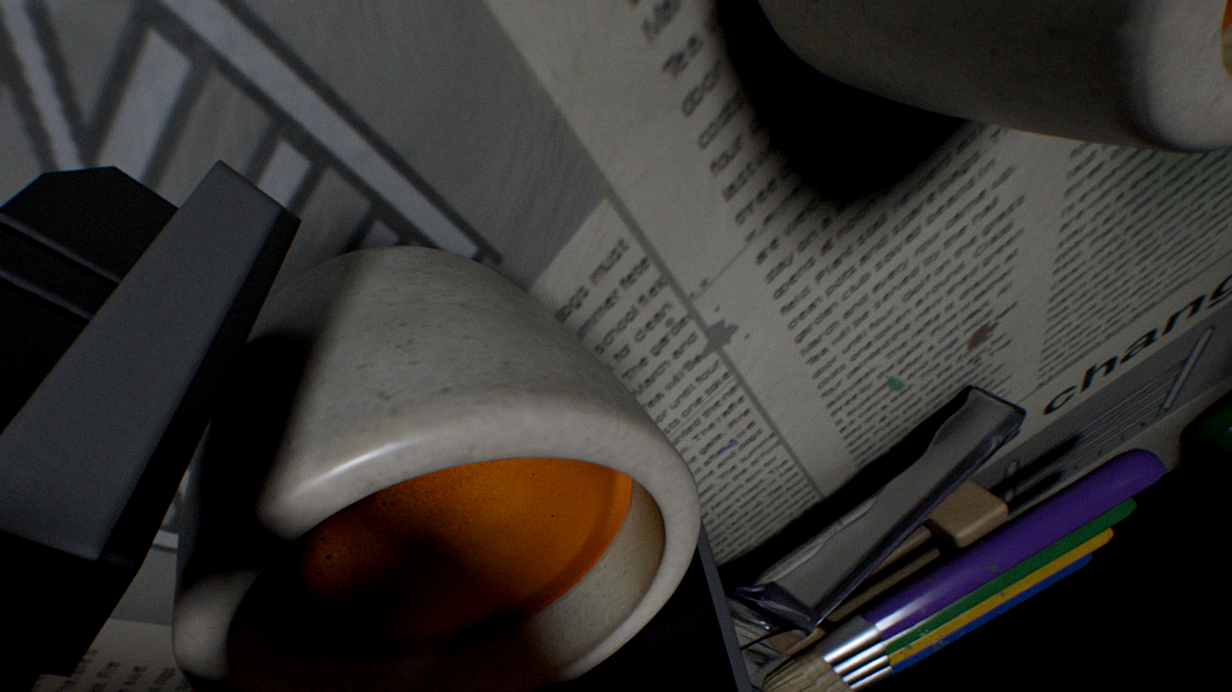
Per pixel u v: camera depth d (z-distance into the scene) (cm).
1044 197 11.9
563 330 5.5
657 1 6.7
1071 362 18.4
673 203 8.8
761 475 16.4
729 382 12.6
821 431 15.8
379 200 7.2
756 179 9.0
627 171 8.2
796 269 10.8
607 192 8.3
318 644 7.0
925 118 9.3
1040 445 23.2
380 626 7.4
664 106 7.7
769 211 9.6
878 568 25.9
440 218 7.7
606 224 8.7
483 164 7.4
